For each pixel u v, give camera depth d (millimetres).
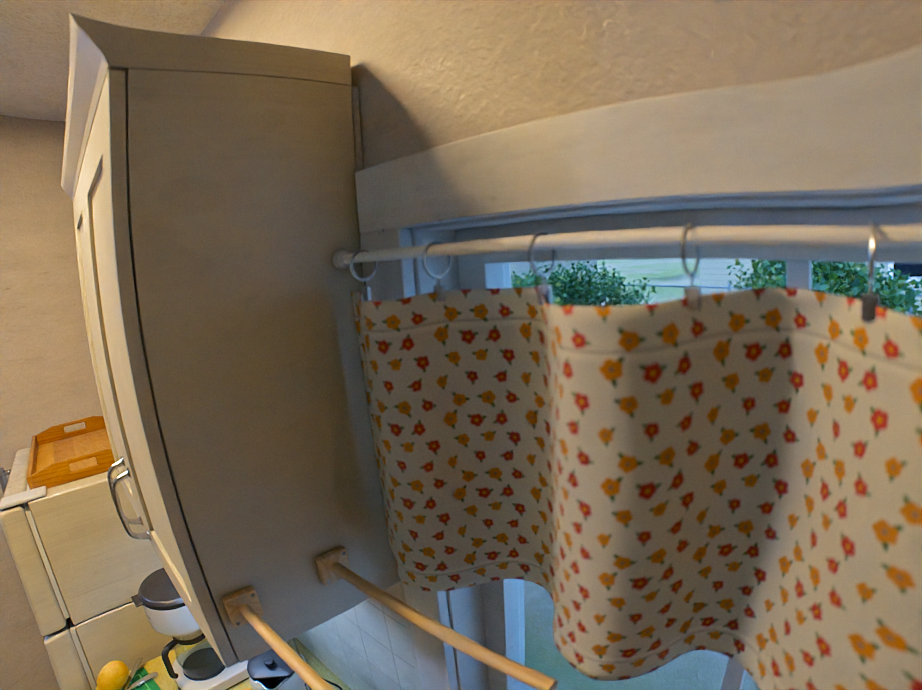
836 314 268
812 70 260
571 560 396
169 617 931
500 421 519
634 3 336
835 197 271
